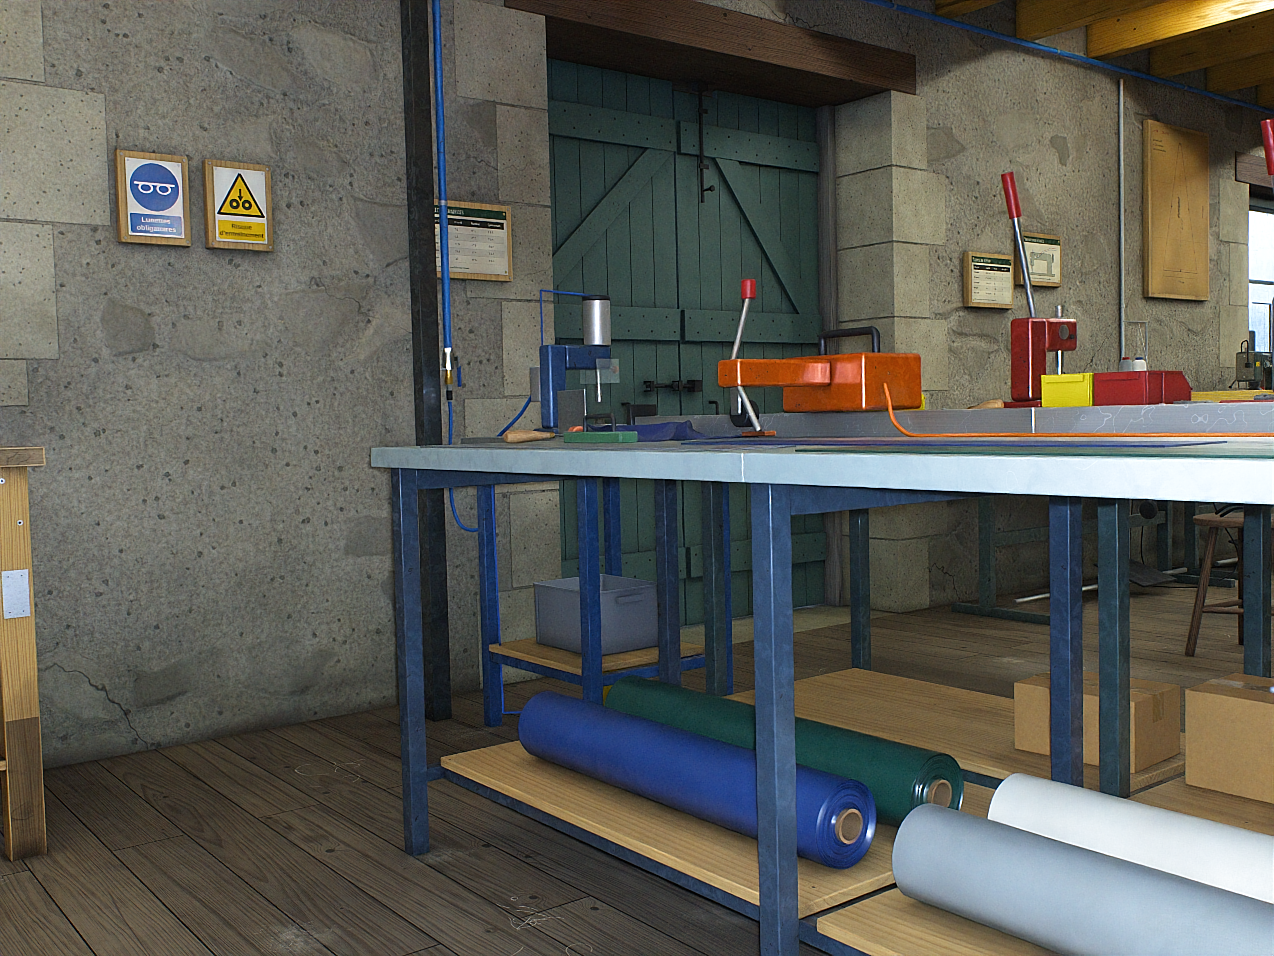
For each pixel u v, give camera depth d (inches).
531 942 83.50
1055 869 61.01
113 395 132.55
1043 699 97.59
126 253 133.00
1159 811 67.48
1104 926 57.94
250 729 142.74
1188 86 262.81
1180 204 264.59
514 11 162.17
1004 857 63.21
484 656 142.15
